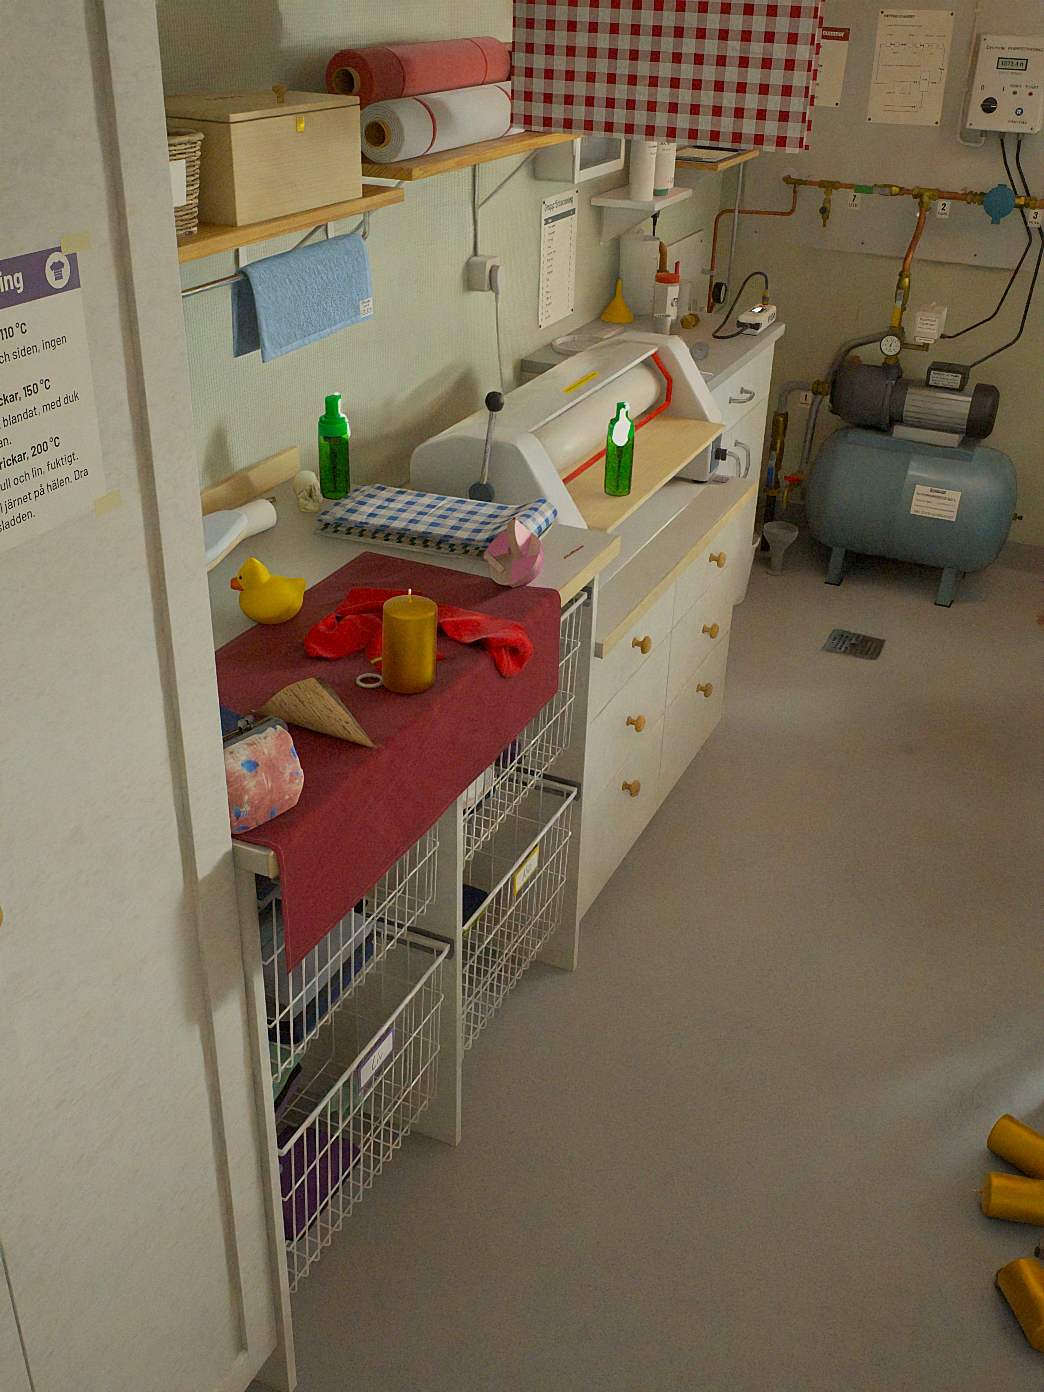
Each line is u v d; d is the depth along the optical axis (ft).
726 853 9.927
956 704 11.998
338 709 5.383
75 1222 4.430
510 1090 7.821
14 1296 4.177
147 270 3.699
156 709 4.215
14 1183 4.053
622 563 8.631
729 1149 7.481
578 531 7.361
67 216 3.427
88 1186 4.452
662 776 9.813
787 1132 7.600
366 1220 7.002
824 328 14.388
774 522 14.356
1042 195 12.964
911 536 13.511
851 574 14.442
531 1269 6.770
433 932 6.815
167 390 3.886
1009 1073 8.049
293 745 5.331
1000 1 12.440
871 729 11.571
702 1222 7.048
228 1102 5.115
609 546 7.196
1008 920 9.327
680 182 12.353
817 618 13.467
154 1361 5.094
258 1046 5.172
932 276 13.728
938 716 11.800
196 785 4.458
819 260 14.117
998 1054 8.186
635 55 7.157
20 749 3.701
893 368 13.415
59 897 3.990
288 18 7.096
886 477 13.456
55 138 3.335
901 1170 7.385
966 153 13.081
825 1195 7.223
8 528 3.477
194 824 4.497
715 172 12.832
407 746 5.444
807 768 10.990
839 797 10.626
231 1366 5.674
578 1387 6.224
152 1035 4.596
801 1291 6.702
